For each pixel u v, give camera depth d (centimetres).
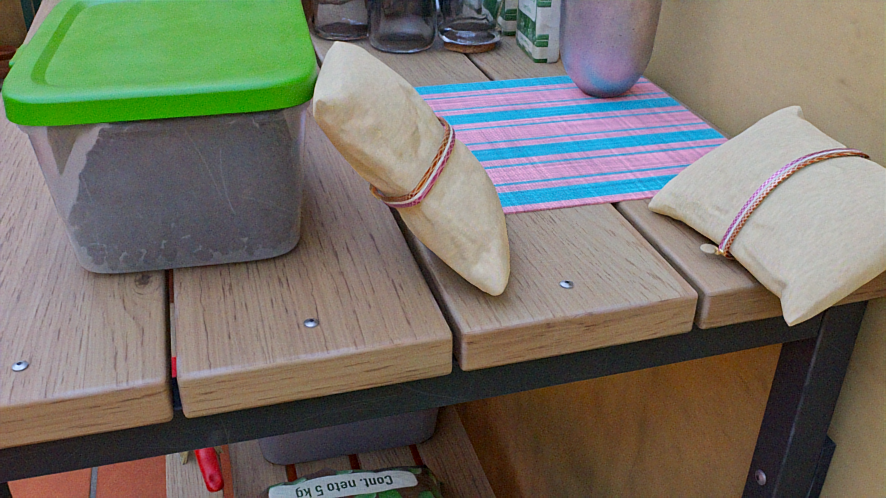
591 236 46.3
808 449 52.0
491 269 39.4
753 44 56.0
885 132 45.8
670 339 44.3
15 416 34.4
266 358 36.9
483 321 39.4
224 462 142.2
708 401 67.4
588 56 60.6
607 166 53.7
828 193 40.8
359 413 40.9
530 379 42.9
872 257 38.9
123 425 36.1
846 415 51.8
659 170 53.3
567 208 49.1
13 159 54.0
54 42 42.7
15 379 35.3
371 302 40.6
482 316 39.8
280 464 109.6
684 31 63.8
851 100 48.0
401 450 112.4
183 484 106.5
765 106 55.7
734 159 45.2
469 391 42.1
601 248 45.2
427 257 44.3
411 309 40.2
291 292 41.3
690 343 44.8
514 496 121.3
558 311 40.2
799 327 46.7
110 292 41.1
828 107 49.9
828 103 49.9
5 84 37.0
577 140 57.2
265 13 47.9
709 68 61.3
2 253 44.0
